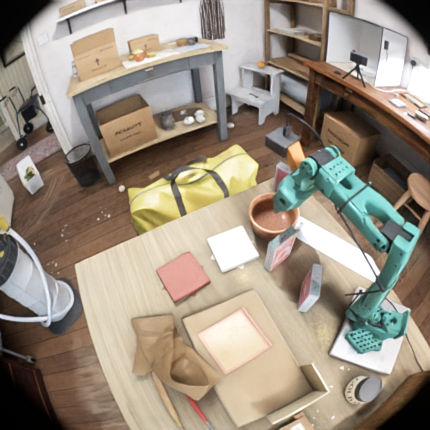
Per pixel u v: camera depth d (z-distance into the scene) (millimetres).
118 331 424
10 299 1207
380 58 1034
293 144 365
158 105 2146
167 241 556
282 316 431
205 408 324
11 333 1037
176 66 1428
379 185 1587
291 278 479
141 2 1310
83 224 1611
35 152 2397
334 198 284
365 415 261
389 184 1477
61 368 951
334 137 1809
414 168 1564
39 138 2644
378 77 1156
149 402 330
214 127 2236
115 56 1270
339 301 434
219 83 1663
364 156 1759
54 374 917
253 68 2002
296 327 413
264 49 2145
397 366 312
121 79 1315
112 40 1169
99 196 1776
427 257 1219
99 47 1162
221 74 1611
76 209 1710
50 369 933
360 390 264
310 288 371
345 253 501
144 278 500
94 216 1651
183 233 567
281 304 447
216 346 376
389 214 256
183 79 2062
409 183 1066
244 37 1958
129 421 298
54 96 1538
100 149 1587
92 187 1850
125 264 523
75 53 1096
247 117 2325
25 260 874
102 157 1640
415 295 1078
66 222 1634
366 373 324
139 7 1341
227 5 1620
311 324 413
